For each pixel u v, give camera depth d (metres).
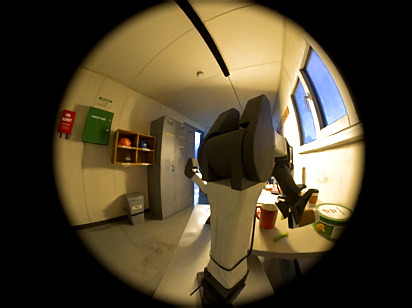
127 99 1.225
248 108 0.114
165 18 0.379
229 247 0.090
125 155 1.257
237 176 0.086
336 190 0.272
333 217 0.151
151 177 1.523
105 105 0.920
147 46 0.635
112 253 0.440
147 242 0.780
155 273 0.421
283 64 0.774
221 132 0.140
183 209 1.791
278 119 1.730
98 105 0.829
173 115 2.216
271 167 0.102
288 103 1.017
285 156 0.234
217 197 0.110
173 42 0.660
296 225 0.196
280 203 0.282
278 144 0.204
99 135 0.821
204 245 0.313
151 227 1.084
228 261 0.087
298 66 0.469
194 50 0.794
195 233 0.393
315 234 0.179
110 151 1.049
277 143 0.198
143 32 0.458
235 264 0.091
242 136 0.089
